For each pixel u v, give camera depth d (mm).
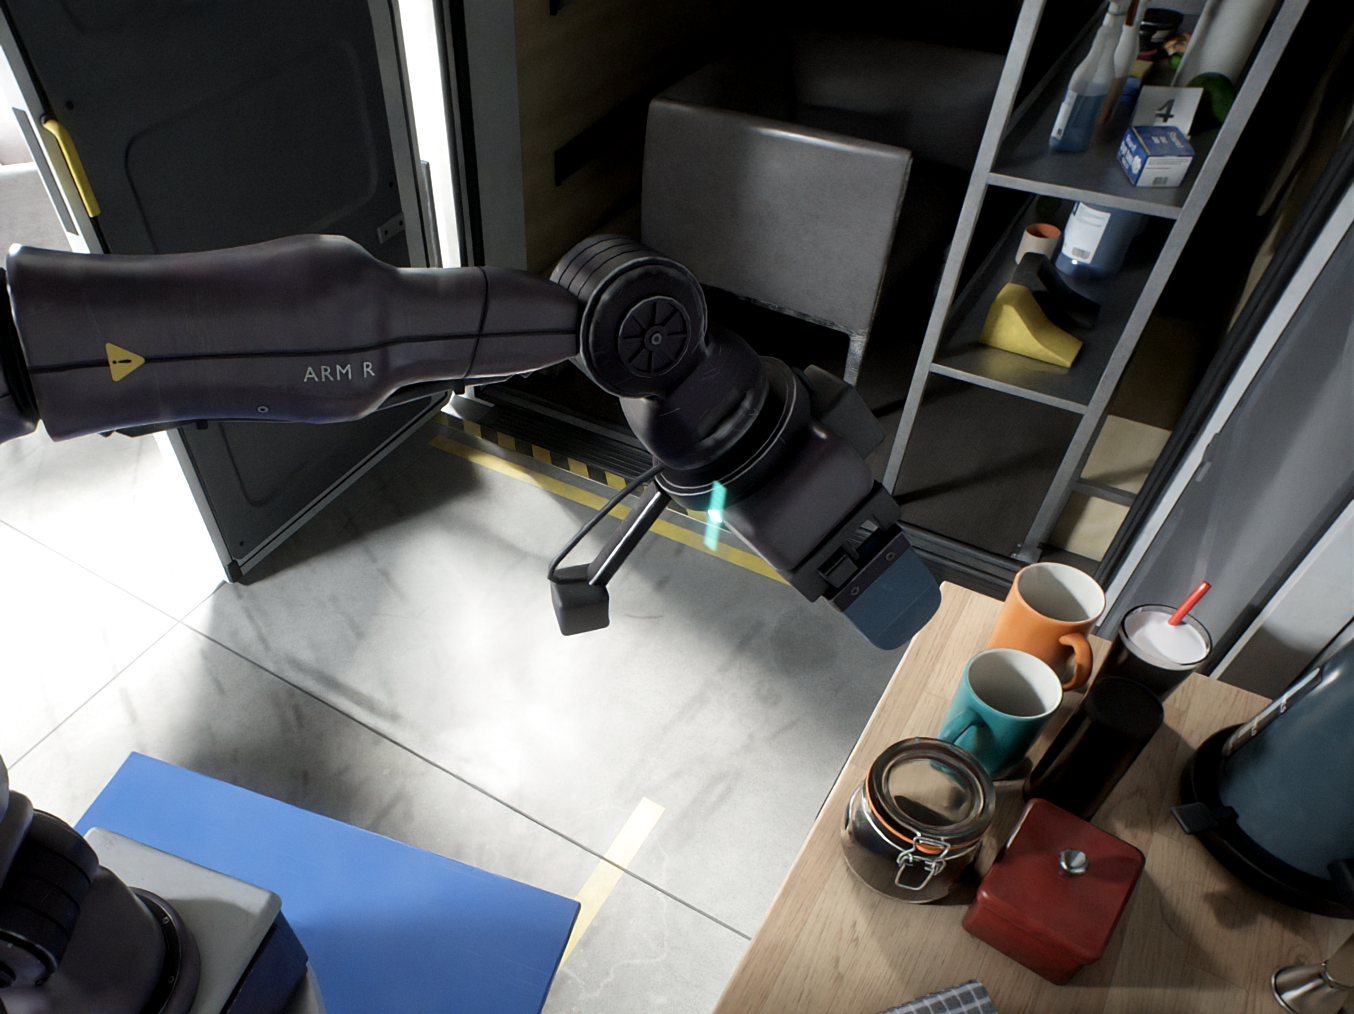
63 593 2331
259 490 2238
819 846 802
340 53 1910
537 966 797
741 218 2351
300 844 885
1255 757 738
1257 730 744
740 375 351
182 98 1659
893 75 2455
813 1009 713
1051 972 705
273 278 286
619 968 1646
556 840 1815
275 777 1943
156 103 1624
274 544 2364
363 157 2075
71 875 509
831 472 357
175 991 592
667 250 2545
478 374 331
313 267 288
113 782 941
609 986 1626
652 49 2864
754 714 1982
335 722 2027
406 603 2245
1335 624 871
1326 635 882
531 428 2665
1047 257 2244
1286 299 1530
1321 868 717
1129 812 806
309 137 1933
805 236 2281
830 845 802
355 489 2529
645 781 1891
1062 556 2232
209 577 2339
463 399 2822
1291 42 3999
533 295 318
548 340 327
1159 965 720
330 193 2040
